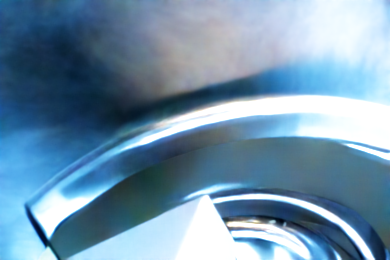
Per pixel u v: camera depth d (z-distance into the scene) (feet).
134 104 0.347
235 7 0.324
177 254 0.190
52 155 0.356
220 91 0.353
